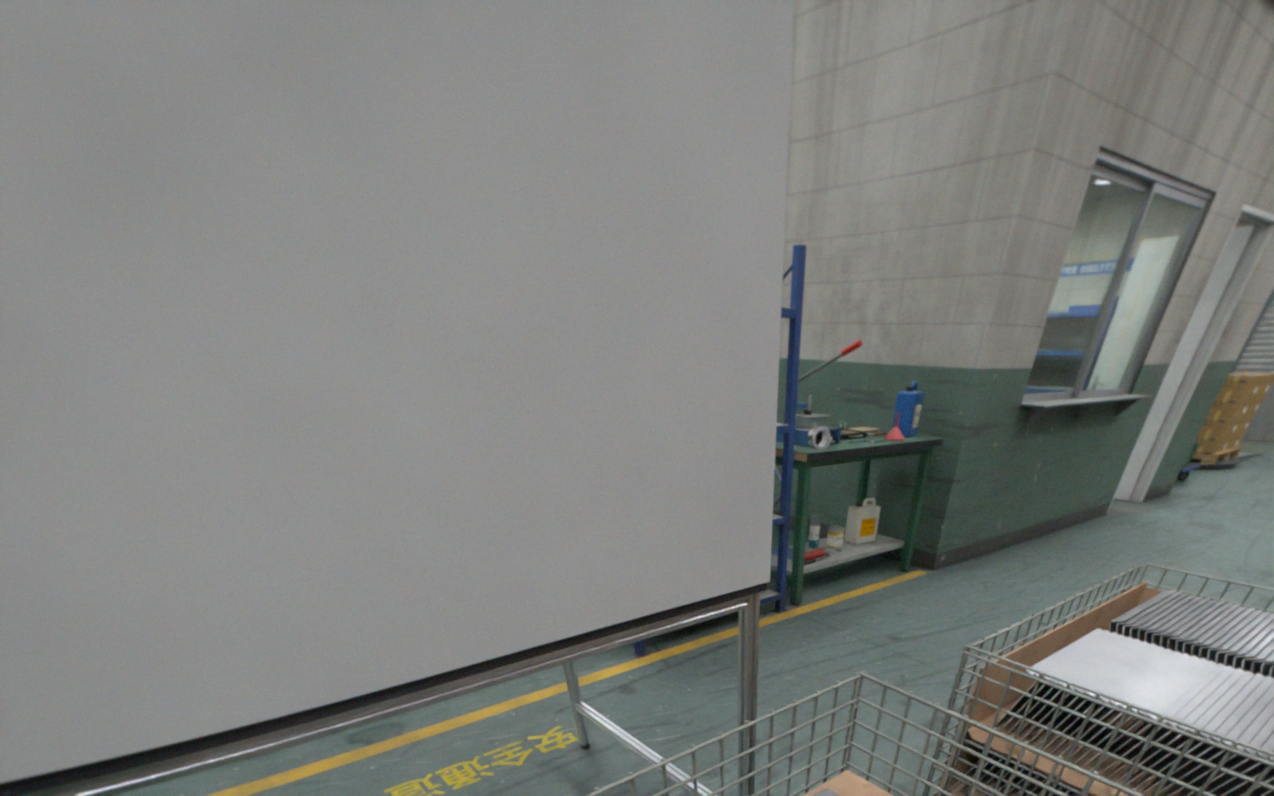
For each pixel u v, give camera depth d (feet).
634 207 2.256
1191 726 2.900
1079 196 10.513
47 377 1.604
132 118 1.526
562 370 2.345
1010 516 14.699
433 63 1.788
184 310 1.685
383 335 1.953
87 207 1.537
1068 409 13.938
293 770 6.684
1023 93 9.182
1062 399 13.772
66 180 1.507
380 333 1.947
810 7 10.704
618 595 3.049
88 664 1.886
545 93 1.965
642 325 2.466
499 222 2.019
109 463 1.723
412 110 1.796
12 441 1.616
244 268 1.718
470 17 1.801
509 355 2.203
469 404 2.193
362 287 1.876
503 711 7.884
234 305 1.734
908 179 10.590
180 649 1.999
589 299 2.292
